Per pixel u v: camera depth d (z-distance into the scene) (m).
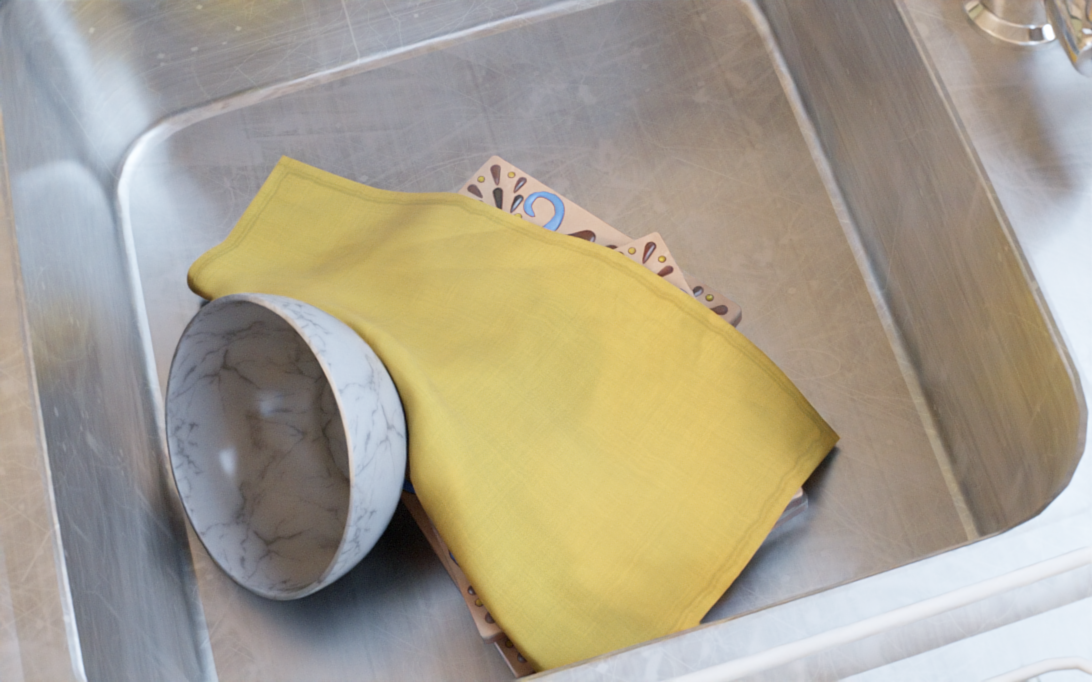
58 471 0.748
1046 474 0.759
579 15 1.038
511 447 0.861
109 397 0.869
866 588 0.677
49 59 0.935
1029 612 0.672
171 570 0.880
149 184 1.011
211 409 0.906
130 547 0.821
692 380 0.885
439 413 0.846
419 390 0.848
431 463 0.839
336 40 1.019
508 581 0.834
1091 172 0.753
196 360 0.891
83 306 0.873
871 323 0.928
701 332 0.897
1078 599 0.673
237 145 1.018
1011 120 0.768
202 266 0.967
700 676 0.580
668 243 0.961
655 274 0.915
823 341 0.926
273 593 0.858
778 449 0.865
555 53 1.026
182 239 0.992
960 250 0.805
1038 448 0.766
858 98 0.895
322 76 1.033
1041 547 0.678
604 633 0.841
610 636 0.842
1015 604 0.671
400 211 0.976
